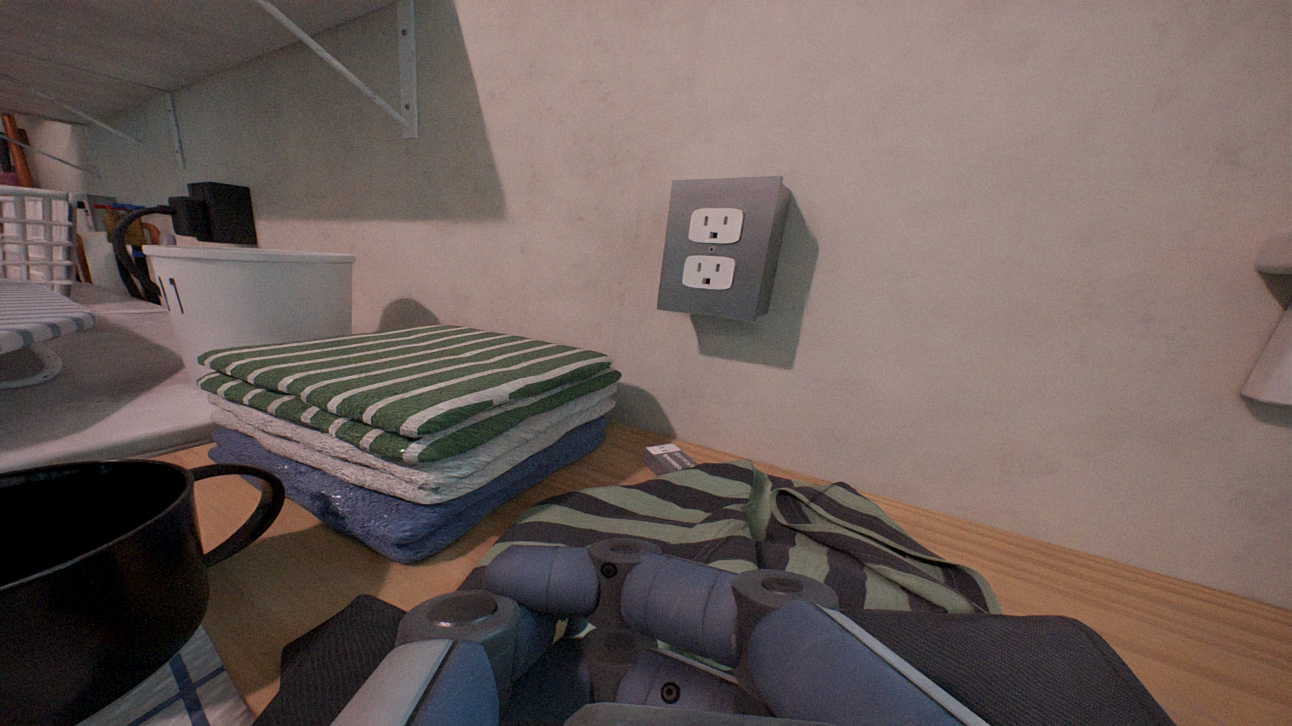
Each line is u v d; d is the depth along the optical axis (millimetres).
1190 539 225
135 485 174
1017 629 153
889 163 259
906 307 269
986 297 248
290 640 162
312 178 586
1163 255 211
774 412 325
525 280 426
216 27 516
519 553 91
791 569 186
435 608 78
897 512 275
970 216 245
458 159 440
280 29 511
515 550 92
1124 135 210
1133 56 203
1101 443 236
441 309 501
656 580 81
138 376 421
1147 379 222
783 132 284
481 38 395
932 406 272
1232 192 196
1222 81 192
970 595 201
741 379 333
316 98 545
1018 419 252
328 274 402
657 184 336
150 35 548
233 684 145
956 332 259
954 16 232
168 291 354
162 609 144
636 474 304
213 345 366
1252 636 192
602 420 342
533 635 82
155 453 310
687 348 351
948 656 146
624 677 80
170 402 362
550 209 393
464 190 444
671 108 319
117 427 310
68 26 537
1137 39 202
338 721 53
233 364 250
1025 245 235
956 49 234
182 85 727
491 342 343
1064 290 231
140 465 174
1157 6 197
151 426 315
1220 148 196
